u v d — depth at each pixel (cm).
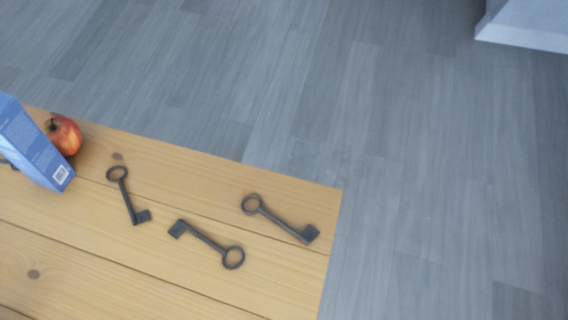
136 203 52.5
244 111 156.6
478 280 115.9
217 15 188.6
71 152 55.5
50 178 50.2
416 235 124.5
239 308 45.0
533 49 160.1
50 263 49.2
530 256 118.1
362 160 140.3
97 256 49.2
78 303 46.3
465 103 149.2
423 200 130.4
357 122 149.1
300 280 45.4
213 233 49.4
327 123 150.0
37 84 175.0
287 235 48.4
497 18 155.4
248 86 163.3
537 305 111.0
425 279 117.4
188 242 49.0
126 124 158.5
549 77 152.1
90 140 58.8
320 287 44.8
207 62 172.7
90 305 46.0
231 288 45.6
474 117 145.6
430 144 141.3
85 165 56.5
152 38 184.1
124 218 51.5
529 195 128.1
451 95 151.7
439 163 137.0
